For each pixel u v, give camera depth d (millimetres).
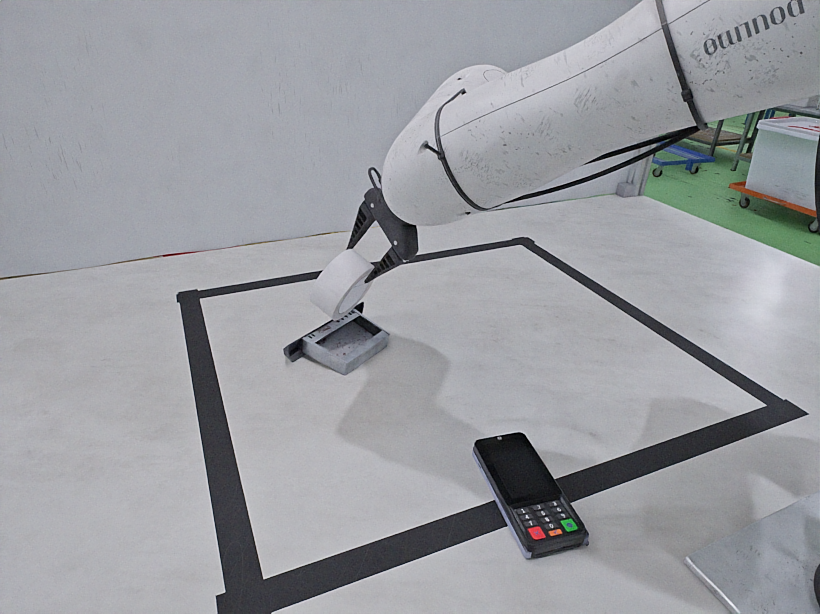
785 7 304
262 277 1097
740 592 518
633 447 700
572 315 994
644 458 683
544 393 793
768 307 1039
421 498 620
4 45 897
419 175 476
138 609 500
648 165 1586
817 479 659
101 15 936
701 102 359
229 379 804
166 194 1121
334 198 1277
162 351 862
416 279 1106
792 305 1048
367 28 1123
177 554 551
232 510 599
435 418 740
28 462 652
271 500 613
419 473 653
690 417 754
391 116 1240
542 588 528
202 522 585
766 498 632
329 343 874
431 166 467
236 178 1161
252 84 1086
